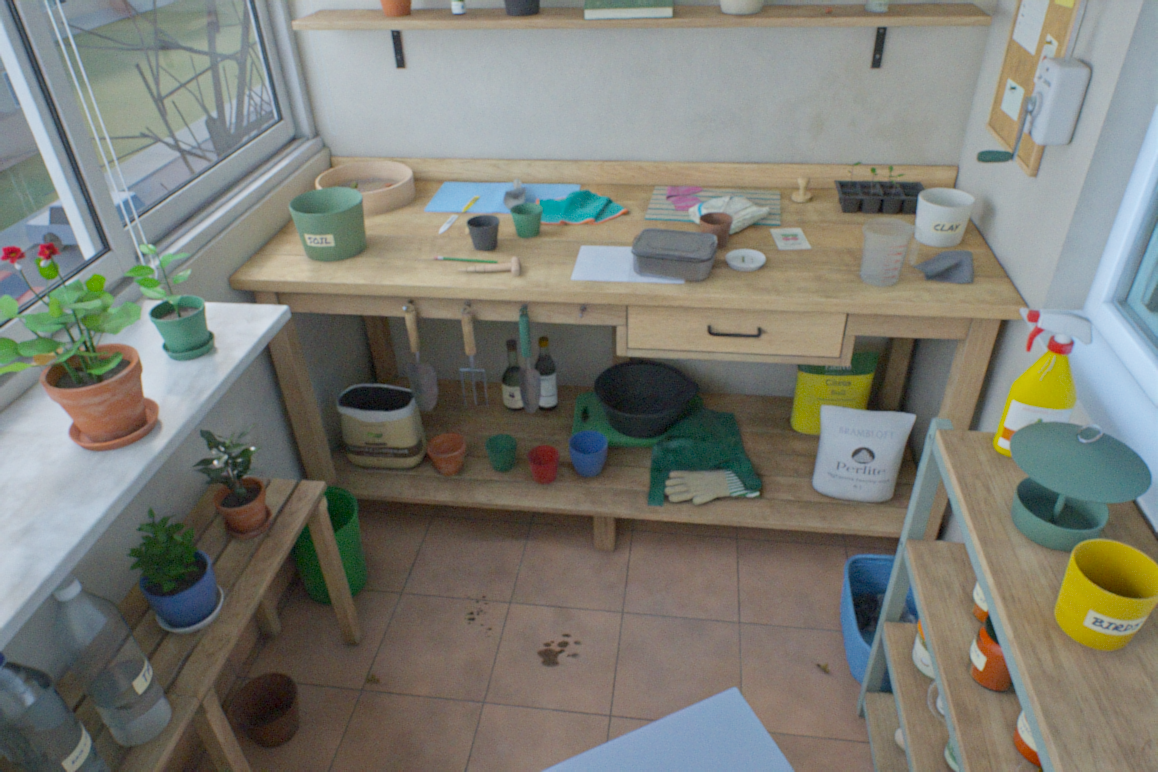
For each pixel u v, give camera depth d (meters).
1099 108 1.398
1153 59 1.319
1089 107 1.434
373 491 2.269
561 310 1.847
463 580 2.217
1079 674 0.973
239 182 2.035
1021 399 1.245
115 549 1.547
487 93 2.206
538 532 2.360
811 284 1.751
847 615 1.969
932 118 2.088
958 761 1.193
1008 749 1.170
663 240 1.807
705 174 2.228
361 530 2.390
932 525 2.043
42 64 1.359
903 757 1.655
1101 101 1.392
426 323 2.657
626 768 1.008
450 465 2.276
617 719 1.856
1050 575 1.100
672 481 2.229
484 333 2.649
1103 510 1.145
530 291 1.779
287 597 2.187
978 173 1.986
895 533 2.079
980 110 1.994
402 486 2.282
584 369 2.675
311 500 1.763
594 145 2.247
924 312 1.681
